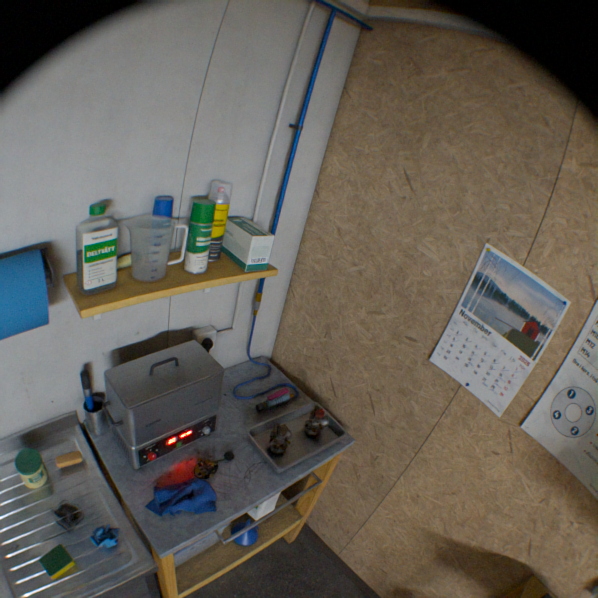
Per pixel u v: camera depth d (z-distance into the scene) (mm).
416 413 1256
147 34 511
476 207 866
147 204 887
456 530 1242
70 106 541
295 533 1888
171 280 908
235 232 1027
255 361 1627
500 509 1076
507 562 1083
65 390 1057
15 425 964
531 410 923
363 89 945
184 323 1270
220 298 1316
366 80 919
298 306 1529
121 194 812
